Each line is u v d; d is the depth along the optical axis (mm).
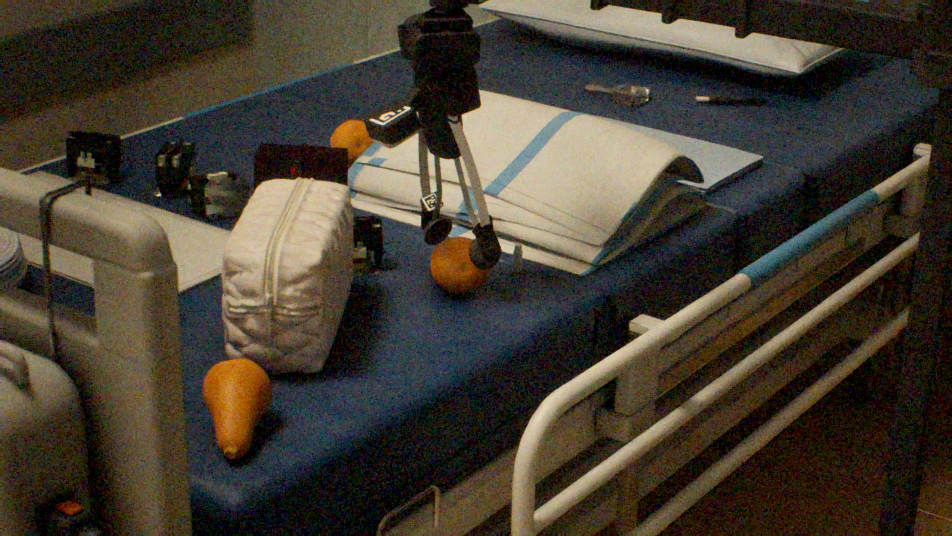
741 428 3156
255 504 1554
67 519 1381
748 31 1856
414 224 2195
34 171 2265
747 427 3162
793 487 2969
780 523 2853
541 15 3011
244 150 2411
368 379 1784
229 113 2561
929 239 1840
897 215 2902
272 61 4267
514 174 2214
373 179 2255
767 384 2901
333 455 1648
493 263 1979
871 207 2561
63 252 2009
